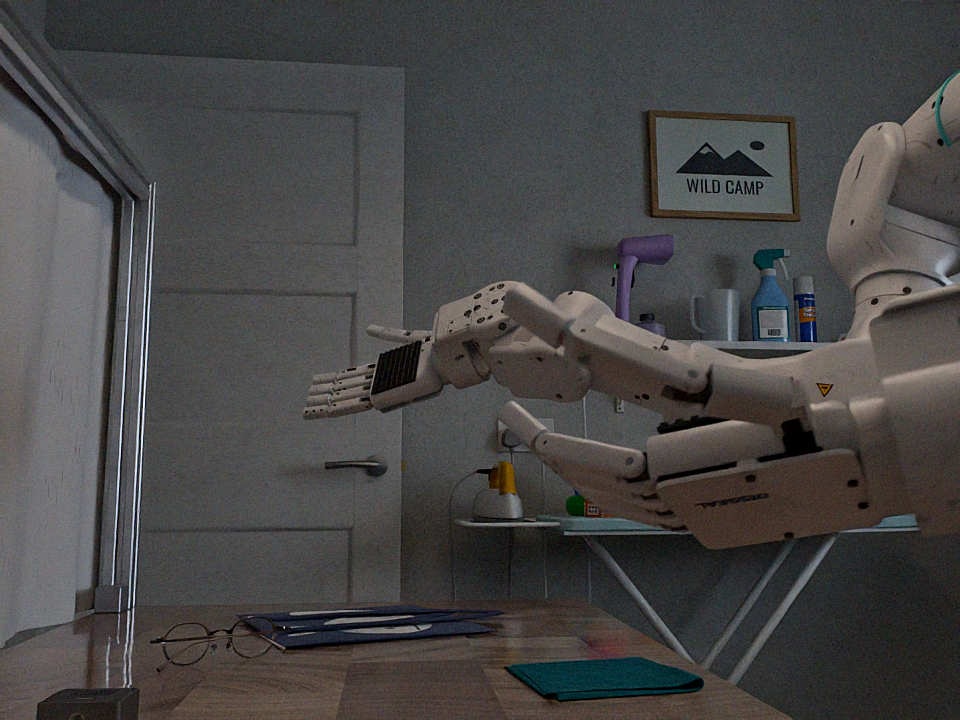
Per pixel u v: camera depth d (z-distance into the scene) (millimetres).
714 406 342
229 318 2138
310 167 2215
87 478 1326
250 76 2221
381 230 2204
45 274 1134
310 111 2231
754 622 2299
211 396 2106
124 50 2316
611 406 2336
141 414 1374
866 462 356
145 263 1396
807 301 2320
